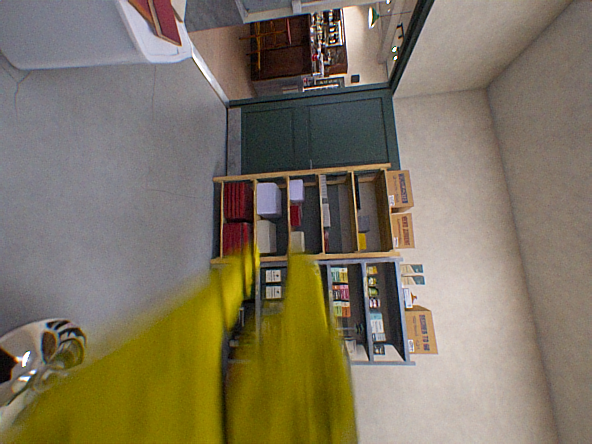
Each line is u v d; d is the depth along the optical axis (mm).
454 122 2594
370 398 2239
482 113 2574
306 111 2688
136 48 753
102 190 1156
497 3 1700
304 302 73
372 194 2568
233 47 3168
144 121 1463
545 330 2076
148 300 1409
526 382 2113
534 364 2128
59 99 987
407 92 2629
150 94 1530
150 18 779
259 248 2201
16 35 770
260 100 2830
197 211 2017
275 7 1662
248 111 2766
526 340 2167
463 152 2527
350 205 2408
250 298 2233
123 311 1234
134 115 1386
